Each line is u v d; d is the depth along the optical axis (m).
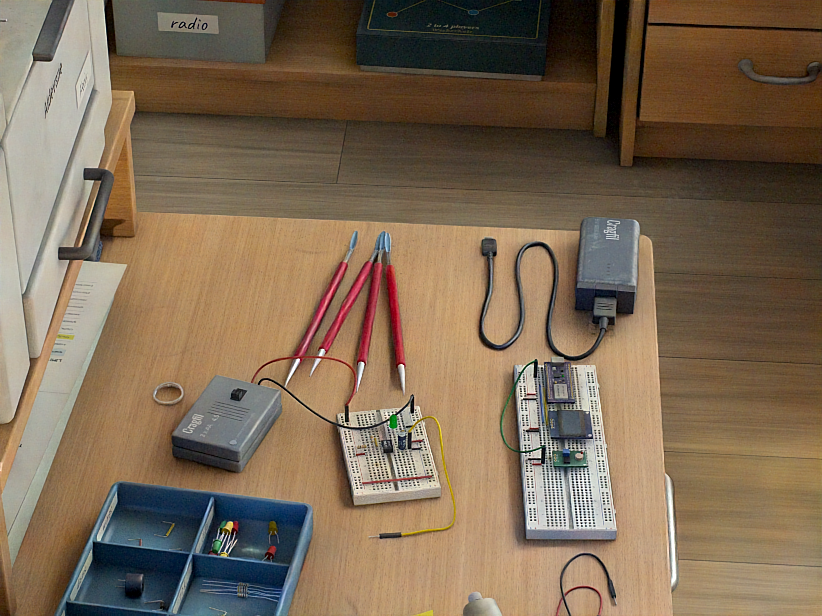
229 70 3.056
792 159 3.018
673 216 2.901
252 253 1.497
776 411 2.543
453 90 3.067
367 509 1.270
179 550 1.233
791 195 2.949
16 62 1.157
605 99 3.037
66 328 1.372
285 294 1.456
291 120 3.107
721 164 3.016
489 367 1.389
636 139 3.015
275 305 1.445
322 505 1.272
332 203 2.919
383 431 1.321
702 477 2.439
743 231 2.872
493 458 1.311
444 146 3.050
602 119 3.057
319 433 1.330
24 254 1.159
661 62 2.885
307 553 1.237
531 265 1.489
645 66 2.890
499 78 3.037
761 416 2.535
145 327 1.422
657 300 2.734
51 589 1.209
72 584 1.182
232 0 3.005
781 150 3.011
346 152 3.033
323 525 1.257
